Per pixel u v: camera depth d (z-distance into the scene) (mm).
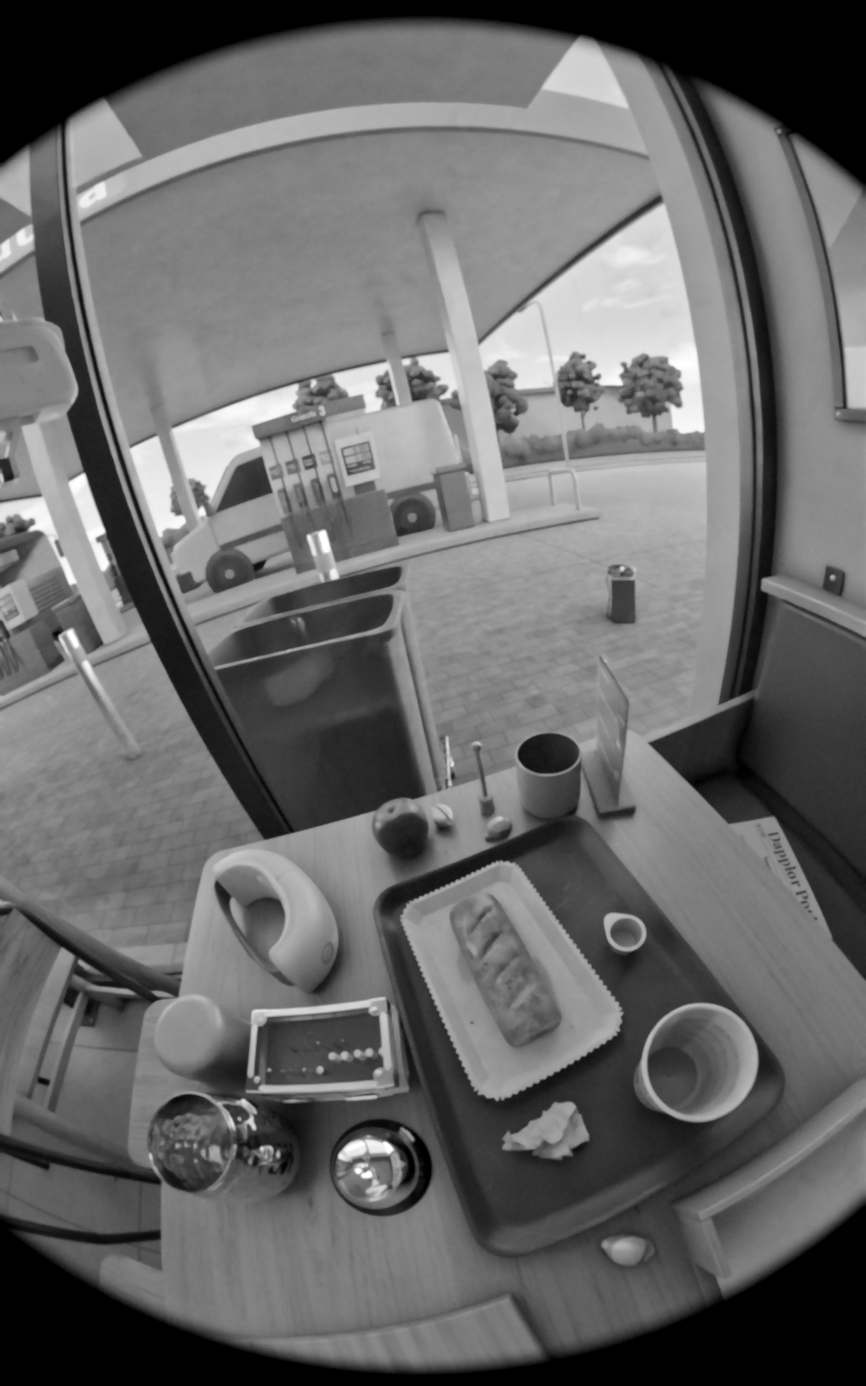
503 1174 178
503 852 443
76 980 802
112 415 371
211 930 426
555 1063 240
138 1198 421
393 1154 187
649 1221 118
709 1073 186
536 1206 151
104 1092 676
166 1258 103
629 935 325
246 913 444
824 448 419
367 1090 229
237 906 455
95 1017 894
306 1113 241
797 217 208
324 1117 237
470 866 437
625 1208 126
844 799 491
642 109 238
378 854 494
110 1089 688
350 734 913
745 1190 89
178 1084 259
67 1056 635
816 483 464
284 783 1018
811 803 568
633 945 315
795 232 231
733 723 746
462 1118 224
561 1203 149
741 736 761
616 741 436
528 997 275
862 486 378
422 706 1240
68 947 482
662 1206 124
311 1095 228
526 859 436
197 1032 249
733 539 715
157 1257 287
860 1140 80
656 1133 173
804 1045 178
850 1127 93
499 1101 231
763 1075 172
